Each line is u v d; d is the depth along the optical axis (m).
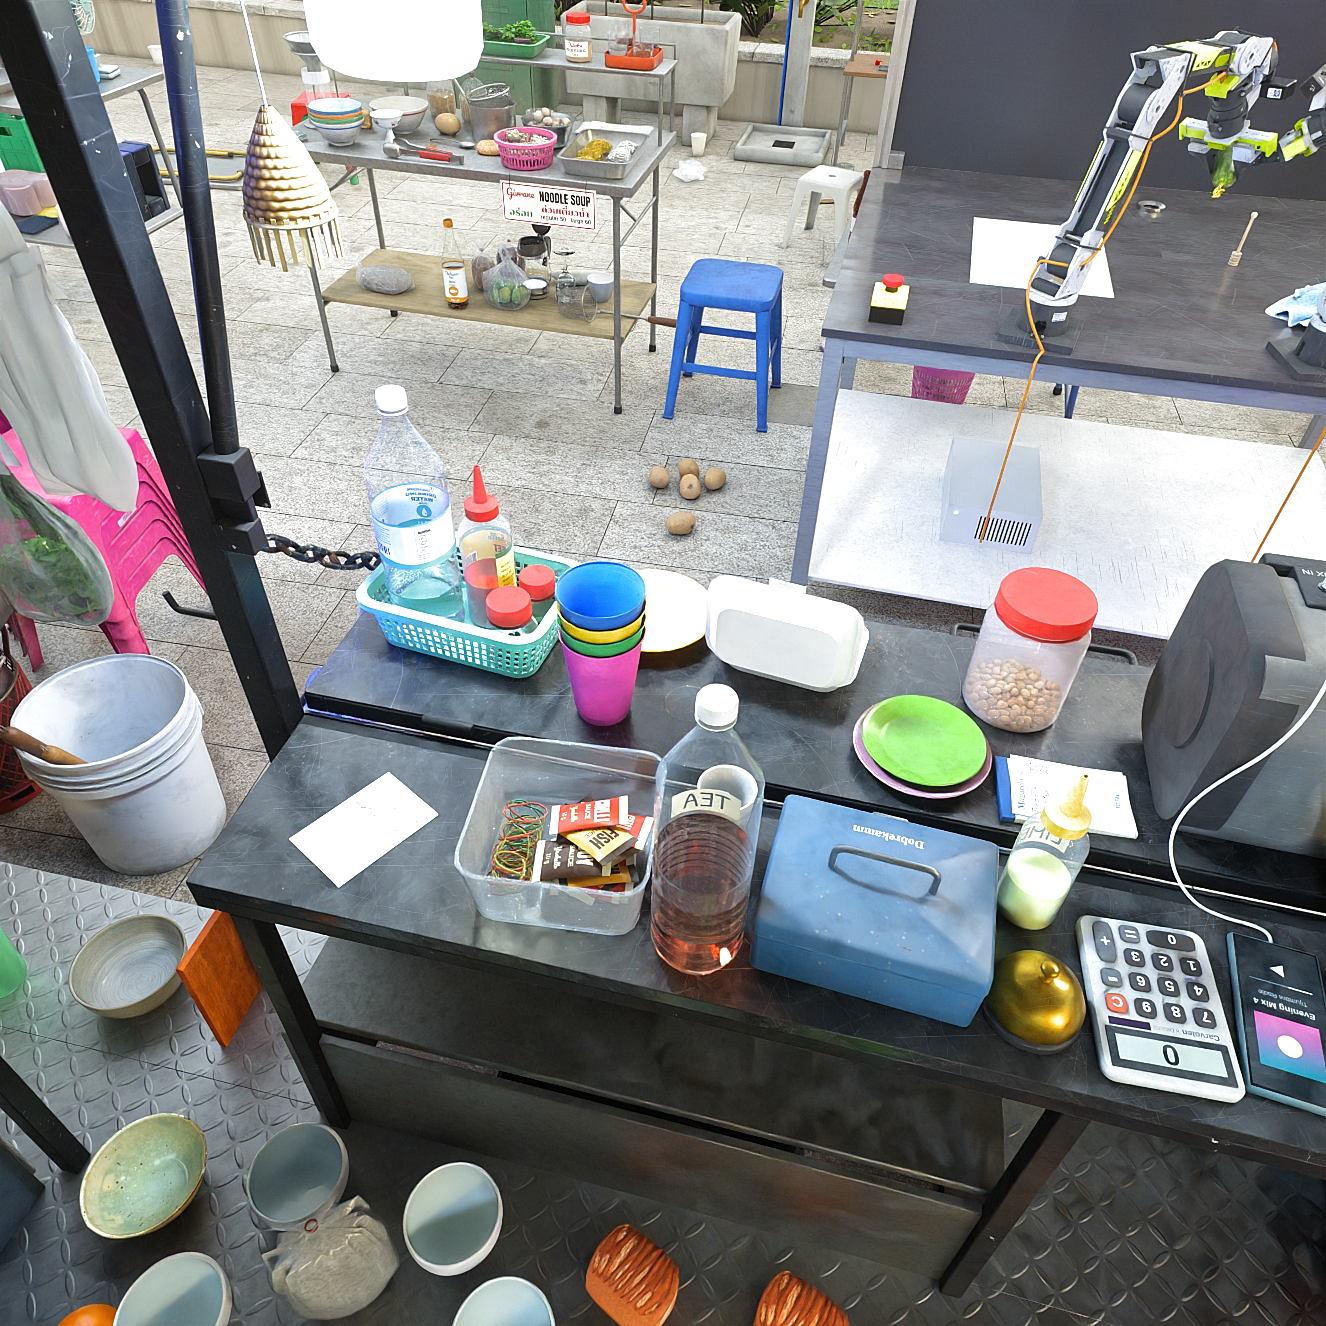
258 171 0.787
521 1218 1.235
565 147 3.013
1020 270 2.200
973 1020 0.866
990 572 2.456
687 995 0.875
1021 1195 0.970
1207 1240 1.242
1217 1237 1.245
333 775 1.051
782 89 5.839
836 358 2.006
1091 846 1.008
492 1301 1.142
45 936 1.508
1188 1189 1.285
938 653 1.220
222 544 0.941
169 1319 1.142
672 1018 1.188
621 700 1.087
